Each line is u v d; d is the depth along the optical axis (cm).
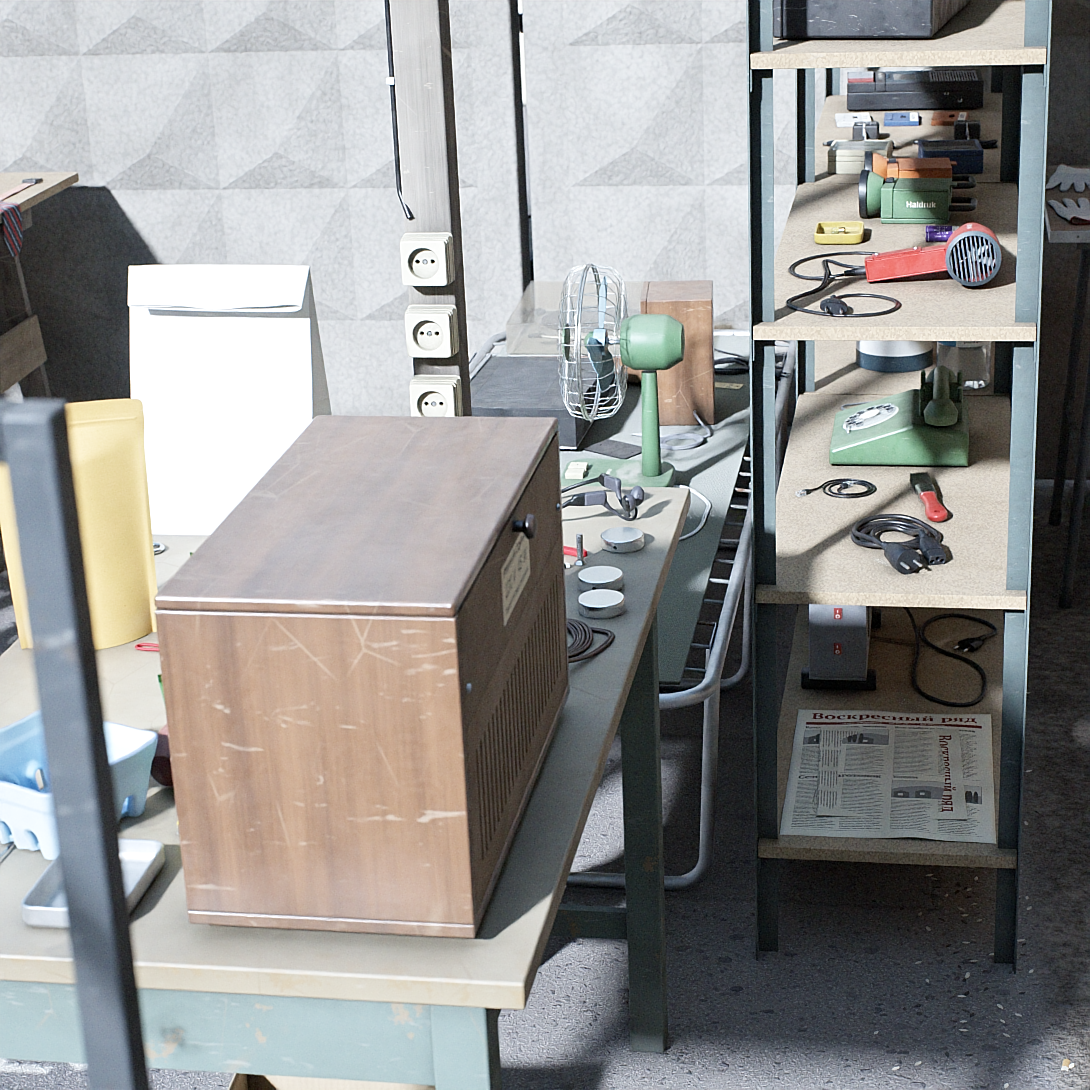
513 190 484.9
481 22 473.2
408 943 171.6
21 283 480.5
